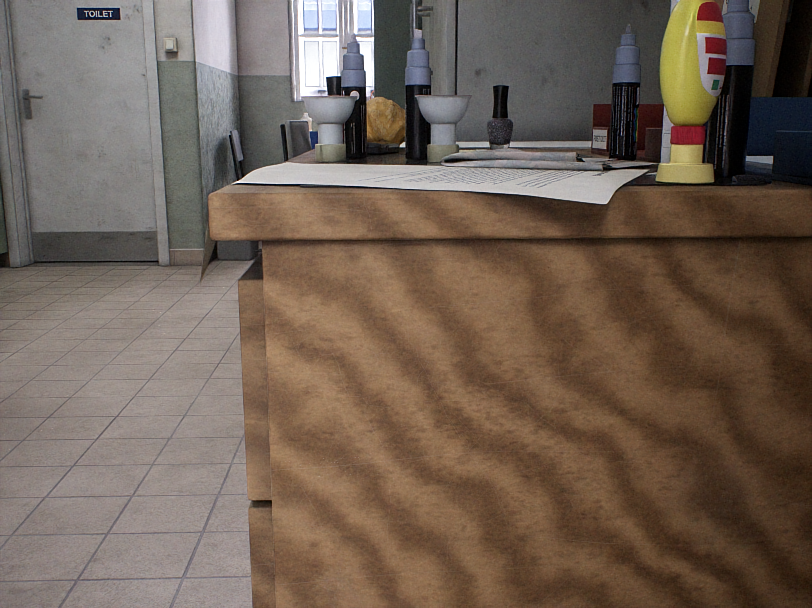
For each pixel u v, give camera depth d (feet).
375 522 1.552
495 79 4.636
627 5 4.574
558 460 1.537
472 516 1.556
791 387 1.522
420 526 1.557
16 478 6.886
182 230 16.969
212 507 6.368
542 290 1.467
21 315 12.716
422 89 2.435
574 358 1.496
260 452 1.598
